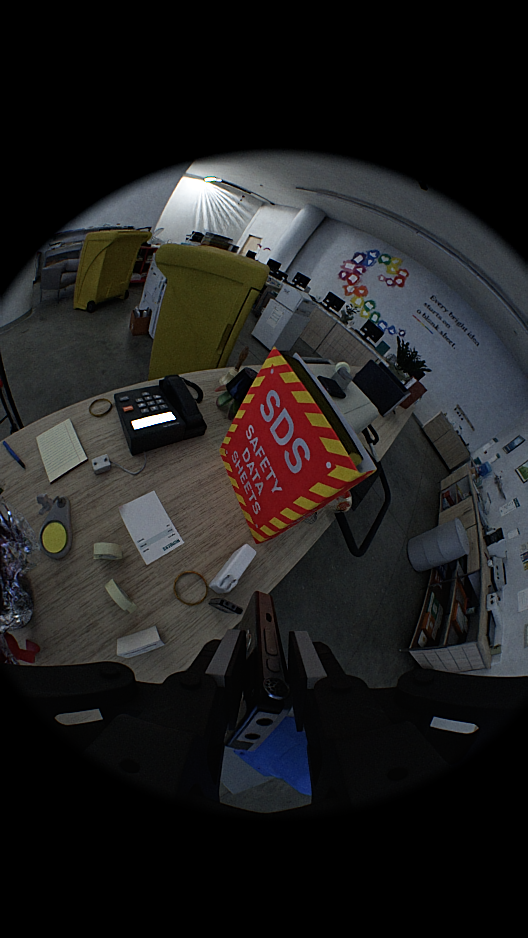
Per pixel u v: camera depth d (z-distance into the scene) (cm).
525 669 49.9
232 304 100.3
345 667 131.3
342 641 142.9
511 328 207.7
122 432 44.0
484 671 92.4
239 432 46.0
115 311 195.6
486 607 121.0
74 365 132.8
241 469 47.8
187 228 412.0
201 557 41.2
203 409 60.2
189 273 78.9
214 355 128.5
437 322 417.4
